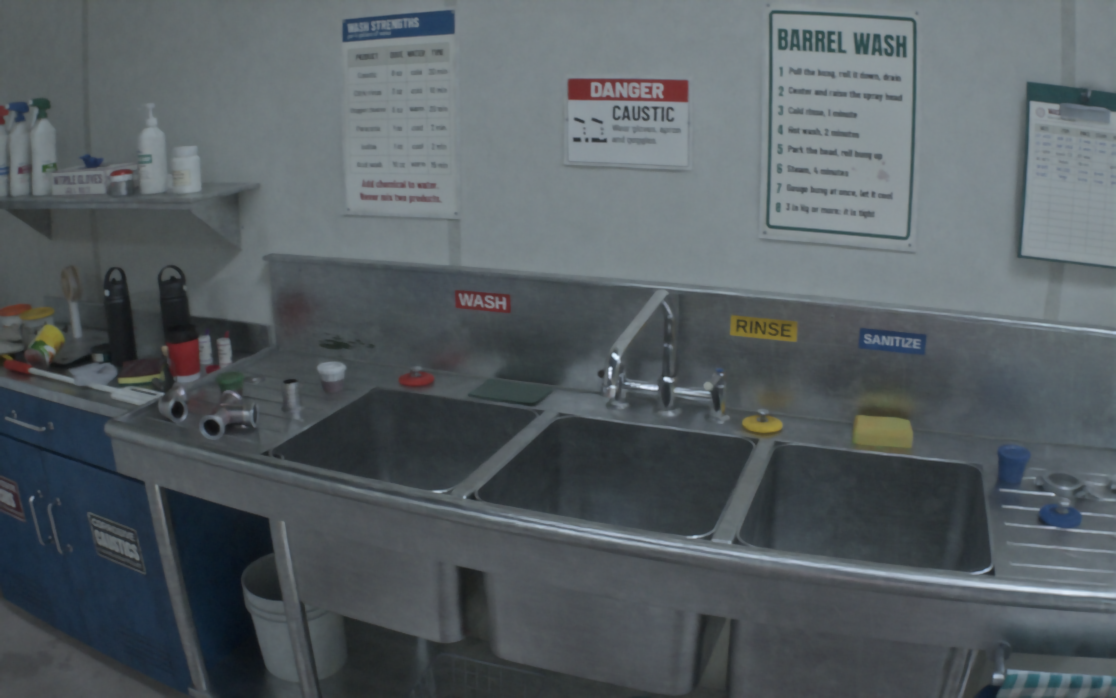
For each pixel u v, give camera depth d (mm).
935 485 1503
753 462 1506
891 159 1525
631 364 1811
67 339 2313
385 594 1523
